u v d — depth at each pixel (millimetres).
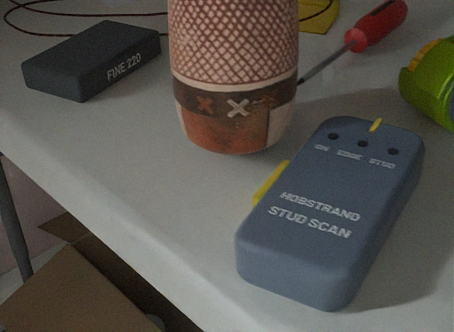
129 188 408
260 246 314
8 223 952
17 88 535
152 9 685
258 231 322
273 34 363
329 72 541
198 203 392
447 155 428
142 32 566
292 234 320
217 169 423
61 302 942
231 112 385
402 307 315
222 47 360
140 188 408
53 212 1244
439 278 331
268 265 313
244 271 326
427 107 442
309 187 353
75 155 444
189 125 408
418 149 383
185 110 402
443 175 409
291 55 384
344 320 309
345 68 546
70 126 478
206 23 355
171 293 369
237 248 322
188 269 346
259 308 318
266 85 379
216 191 402
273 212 335
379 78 528
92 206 410
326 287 300
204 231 369
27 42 619
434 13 647
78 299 936
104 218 403
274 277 315
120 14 668
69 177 427
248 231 323
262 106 387
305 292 309
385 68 544
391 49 576
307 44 592
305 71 544
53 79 507
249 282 329
